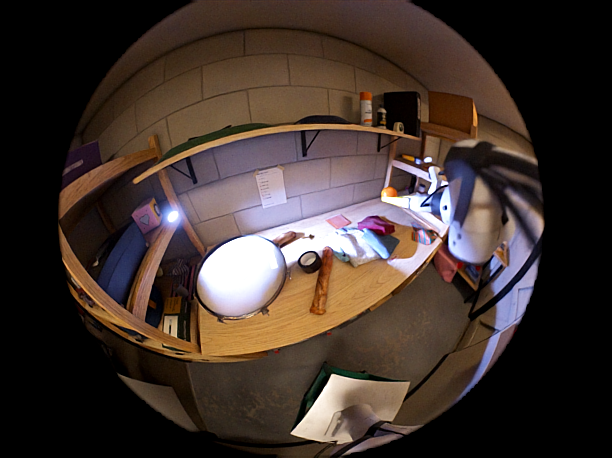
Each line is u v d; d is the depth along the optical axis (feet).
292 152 2.170
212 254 1.632
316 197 2.834
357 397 0.581
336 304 1.474
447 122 1.205
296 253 2.236
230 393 1.224
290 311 1.450
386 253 1.821
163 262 2.167
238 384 1.568
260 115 1.664
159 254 1.068
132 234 0.759
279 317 1.386
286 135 1.978
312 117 1.351
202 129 1.435
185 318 1.218
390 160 2.927
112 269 0.347
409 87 1.898
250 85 1.330
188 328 1.149
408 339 2.202
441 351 1.255
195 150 0.927
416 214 2.721
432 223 2.350
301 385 1.732
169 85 0.735
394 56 1.108
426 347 1.690
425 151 3.430
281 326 1.289
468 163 0.209
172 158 0.852
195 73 0.842
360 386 0.728
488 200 0.176
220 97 1.275
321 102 1.816
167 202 1.705
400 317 2.899
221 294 1.160
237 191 2.179
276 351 2.458
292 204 2.718
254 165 2.063
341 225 2.686
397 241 2.054
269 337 1.170
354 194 3.179
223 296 1.143
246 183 2.170
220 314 0.975
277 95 1.559
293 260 2.121
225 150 1.759
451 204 0.387
